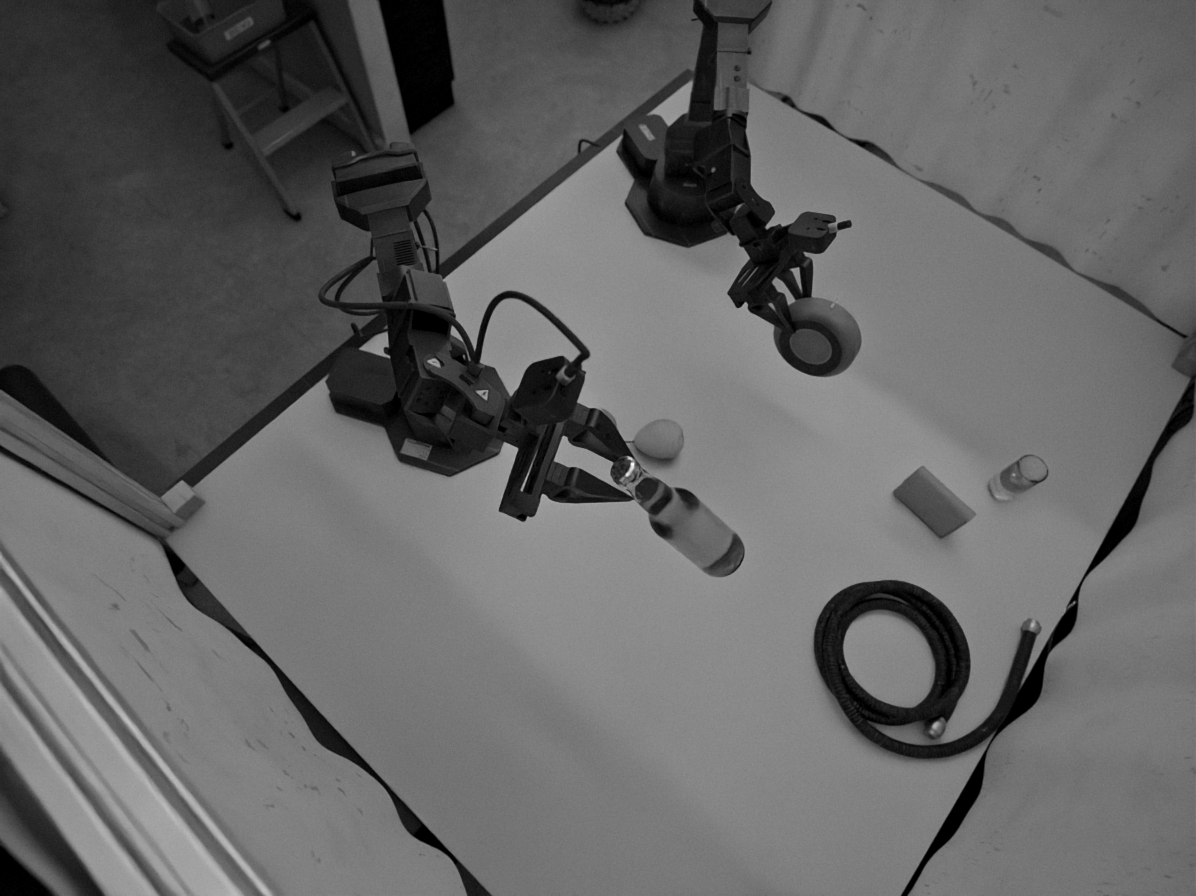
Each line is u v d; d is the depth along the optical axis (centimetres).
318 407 111.1
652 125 132.3
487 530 103.0
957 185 133.1
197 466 106.6
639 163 131.9
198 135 250.1
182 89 260.5
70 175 240.8
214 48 189.6
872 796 88.8
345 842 62.6
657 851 85.7
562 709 92.6
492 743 90.6
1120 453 110.7
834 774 89.8
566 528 103.4
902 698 94.0
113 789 30.0
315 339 213.4
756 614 98.6
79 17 278.4
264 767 64.1
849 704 90.5
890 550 103.0
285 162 245.0
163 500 100.1
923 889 82.1
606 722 92.1
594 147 137.4
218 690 69.9
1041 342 119.6
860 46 125.8
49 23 276.7
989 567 102.2
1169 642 75.4
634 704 93.1
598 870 84.7
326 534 102.2
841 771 90.0
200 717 61.1
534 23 280.7
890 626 98.2
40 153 245.2
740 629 97.6
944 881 79.6
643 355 116.5
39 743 30.8
